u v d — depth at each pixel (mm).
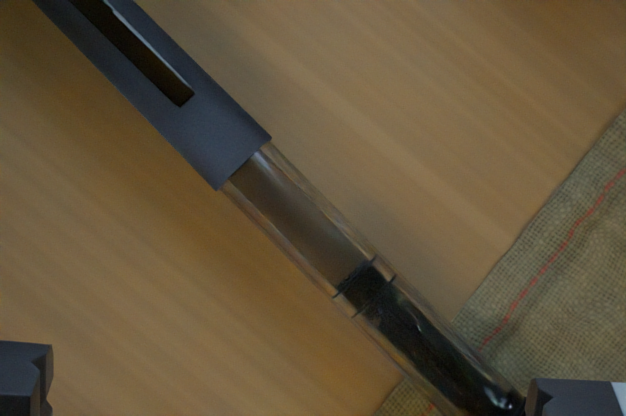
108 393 265
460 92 274
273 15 272
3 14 268
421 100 273
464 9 275
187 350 267
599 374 272
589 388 190
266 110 271
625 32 277
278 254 269
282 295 269
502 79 275
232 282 268
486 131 274
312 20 272
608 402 187
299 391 268
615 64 277
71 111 268
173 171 269
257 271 269
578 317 273
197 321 267
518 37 276
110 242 267
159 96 257
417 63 274
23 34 268
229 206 269
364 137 272
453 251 272
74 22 258
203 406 267
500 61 275
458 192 273
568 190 274
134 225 267
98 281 266
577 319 272
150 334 267
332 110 272
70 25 258
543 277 272
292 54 272
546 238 273
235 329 268
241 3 271
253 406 267
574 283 273
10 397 177
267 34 272
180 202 268
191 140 257
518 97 275
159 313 267
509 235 273
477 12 275
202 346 267
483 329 271
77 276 266
